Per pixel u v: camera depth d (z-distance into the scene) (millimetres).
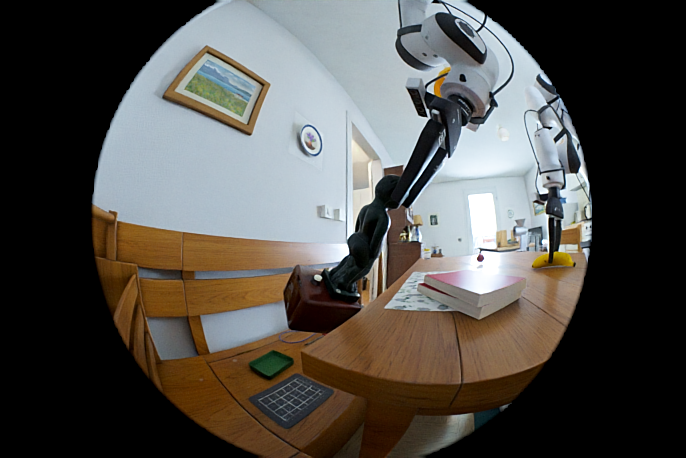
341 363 102
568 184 736
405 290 321
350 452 168
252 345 449
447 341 111
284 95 761
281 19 566
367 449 84
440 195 3886
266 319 605
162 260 266
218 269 425
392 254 2136
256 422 124
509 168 2476
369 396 80
